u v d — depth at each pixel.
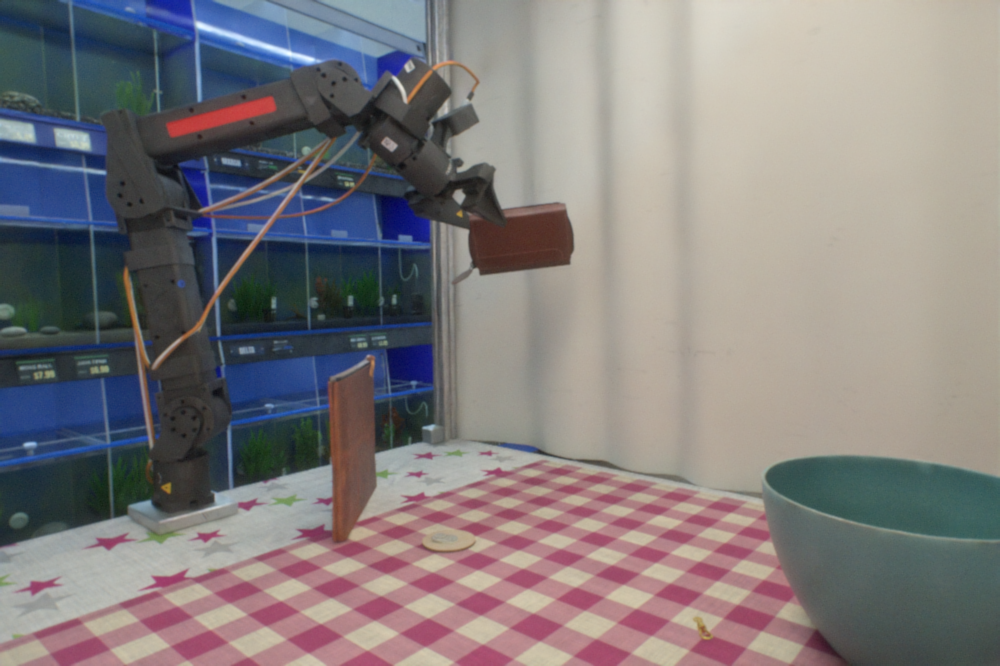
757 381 0.837
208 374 0.777
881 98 0.721
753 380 0.839
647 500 0.815
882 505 0.540
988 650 0.393
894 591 0.392
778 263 0.816
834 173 0.759
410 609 0.546
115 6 2.095
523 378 1.113
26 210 1.647
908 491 0.533
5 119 1.612
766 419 0.836
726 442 0.854
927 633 0.393
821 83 0.766
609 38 0.946
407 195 0.891
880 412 0.732
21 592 0.596
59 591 0.596
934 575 0.380
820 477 0.548
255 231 2.122
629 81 0.928
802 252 0.797
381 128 0.744
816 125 0.773
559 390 1.035
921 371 0.706
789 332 0.816
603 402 1.005
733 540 0.684
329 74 0.734
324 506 0.814
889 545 0.387
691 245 0.871
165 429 0.743
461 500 0.825
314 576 0.612
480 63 1.118
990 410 0.685
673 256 0.910
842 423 0.764
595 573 0.609
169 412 0.751
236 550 0.680
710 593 0.567
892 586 0.392
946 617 0.385
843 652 0.449
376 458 1.044
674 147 0.898
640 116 0.923
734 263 0.840
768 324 0.827
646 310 0.931
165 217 0.740
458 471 0.961
